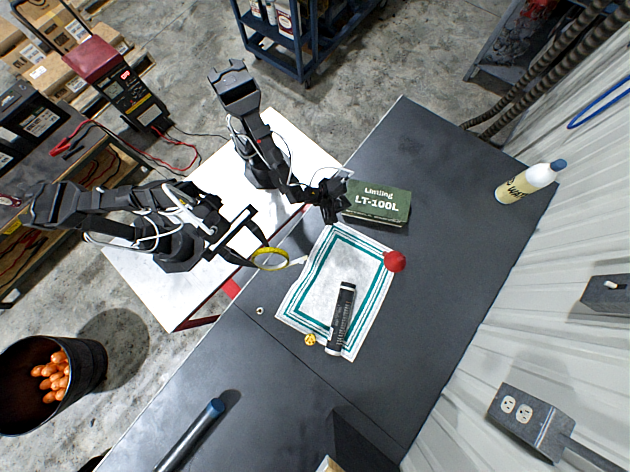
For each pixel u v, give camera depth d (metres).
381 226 0.864
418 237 0.851
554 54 1.304
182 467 0.694
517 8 2.215
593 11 1.102
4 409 1.409
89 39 1.596
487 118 1.848
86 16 2.376
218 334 0.783
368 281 0.813
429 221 0.865
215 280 0.868
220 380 0.749
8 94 1.451
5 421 1.372
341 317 0.733
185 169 2.061
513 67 2.046
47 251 1.777
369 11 2.267
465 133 0.953
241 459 0.696
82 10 2.456
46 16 2.008
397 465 0.685
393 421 0.712
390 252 0.824
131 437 0.716
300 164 0.979
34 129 1.555
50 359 1.656
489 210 0.870
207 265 0.882
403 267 0.809
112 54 1.558
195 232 0.906
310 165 0.976
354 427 0.710
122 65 1.623
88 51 1.569
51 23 2.020
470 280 0.809
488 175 0.905
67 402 1.392
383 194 0.824
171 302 0.851
